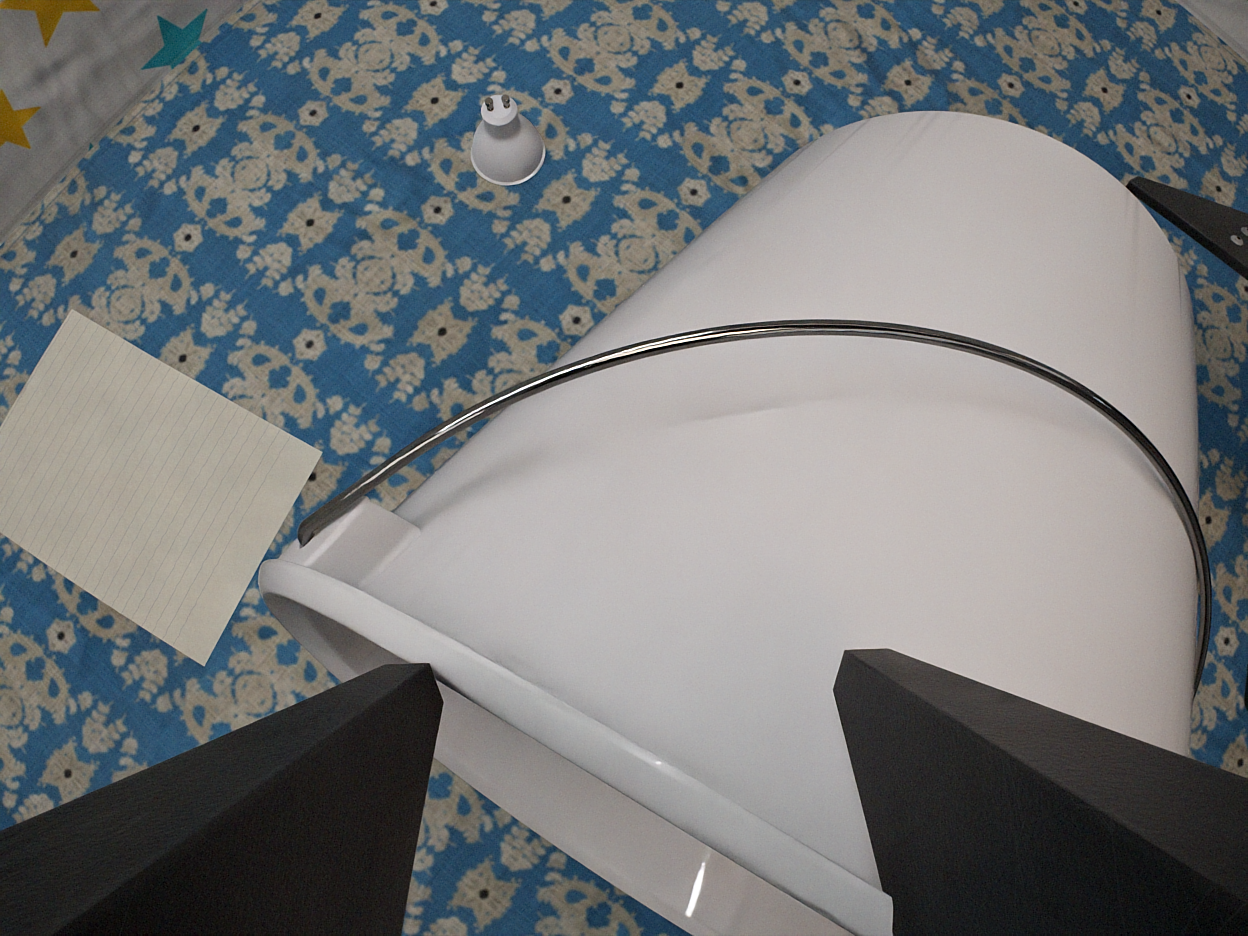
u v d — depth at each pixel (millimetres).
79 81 406
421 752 93
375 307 442
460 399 437
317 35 469
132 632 403
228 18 468
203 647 405
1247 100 515
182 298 435
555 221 458
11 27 345
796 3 496
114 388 424
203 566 412
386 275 446
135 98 450
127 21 405
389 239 449
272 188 450
